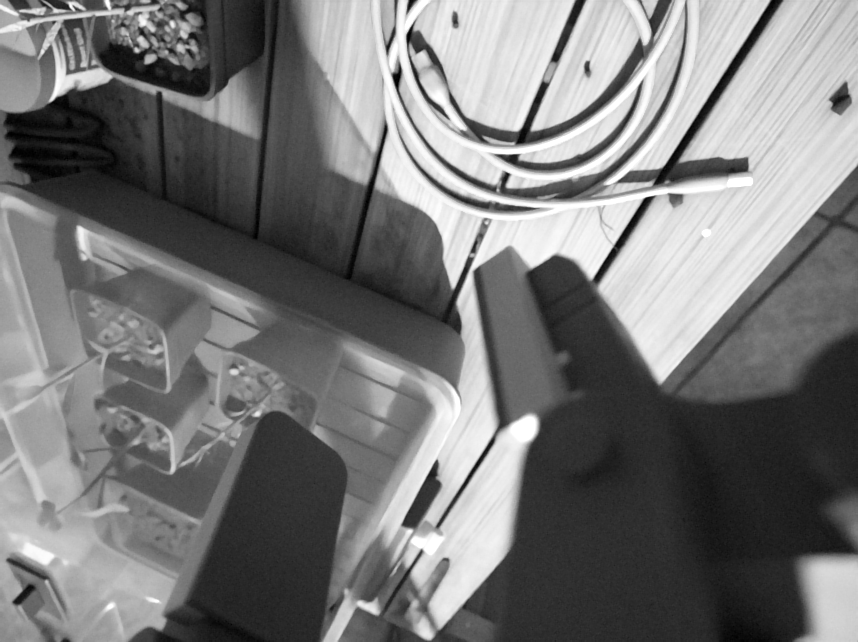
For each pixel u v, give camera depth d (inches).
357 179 12.46
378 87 11.04
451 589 22.63
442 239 12.70
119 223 12.60
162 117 13.41
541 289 2.59
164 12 9.36
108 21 9.84
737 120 9.39
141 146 13.90
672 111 9.46
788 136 9.29
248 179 13.44
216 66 9.26
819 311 41.58
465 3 9.64
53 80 10.88
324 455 3.88
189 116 12.90
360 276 14.15
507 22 9.61
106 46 10.00
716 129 9.57
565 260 2.63
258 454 3.36
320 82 11.37
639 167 10.36
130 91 13.01
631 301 12.09
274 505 3.23
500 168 11.24
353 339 11.67
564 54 9.63
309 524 3.37
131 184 14.79
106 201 13.21
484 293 2.63
